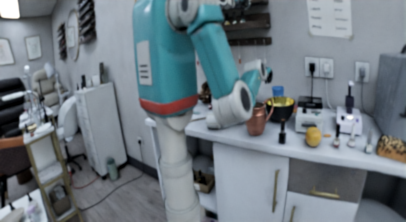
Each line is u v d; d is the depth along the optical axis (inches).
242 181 31.66
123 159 91.47
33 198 46.33
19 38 137.50
